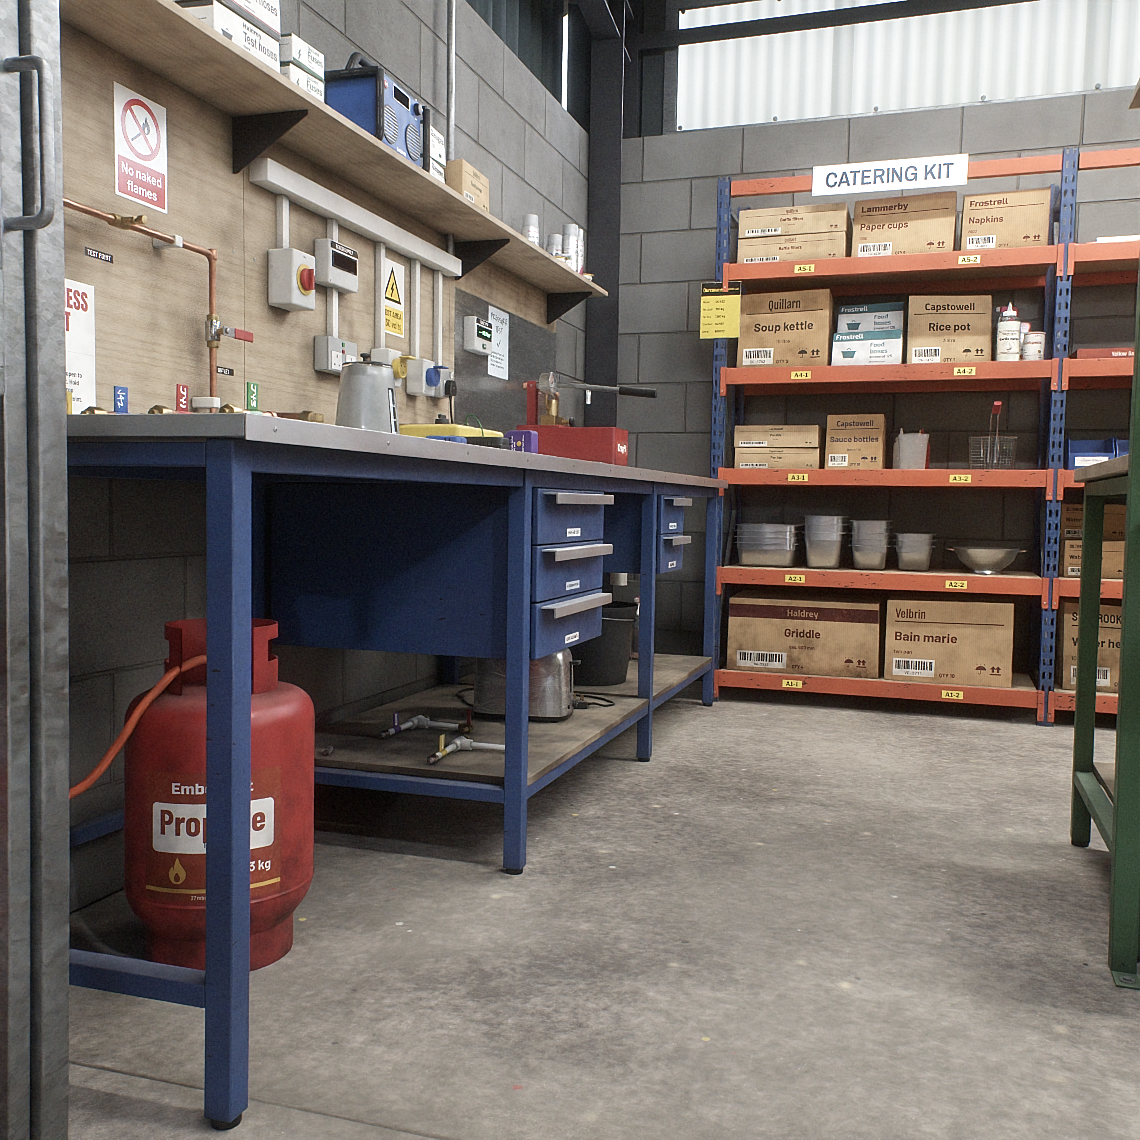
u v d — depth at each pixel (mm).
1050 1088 1554
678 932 2079
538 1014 1739
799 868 2459
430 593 2463
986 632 4220
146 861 1826
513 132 4129
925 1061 1618
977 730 4036
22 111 1186
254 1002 1767
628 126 5168
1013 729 4069
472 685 3656
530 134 4297
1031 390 4535
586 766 3371
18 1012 1216
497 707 3043
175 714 1805
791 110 5055
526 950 1984
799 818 2852
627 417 5093
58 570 1231
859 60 4953
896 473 4253
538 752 2660
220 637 1377
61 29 2006
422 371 3296
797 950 2007
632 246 5047
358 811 2847
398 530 2481
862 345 4332
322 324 2862
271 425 1377
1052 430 4075
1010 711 4431
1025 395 4561
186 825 1802
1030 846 2658
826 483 4336
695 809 2917
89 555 2136
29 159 1186
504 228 3436
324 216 2843
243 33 2221
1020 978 1911
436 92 3503
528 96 4264
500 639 2416
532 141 4320
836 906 2231
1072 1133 1445
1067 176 4054
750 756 3545
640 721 3437
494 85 3944
